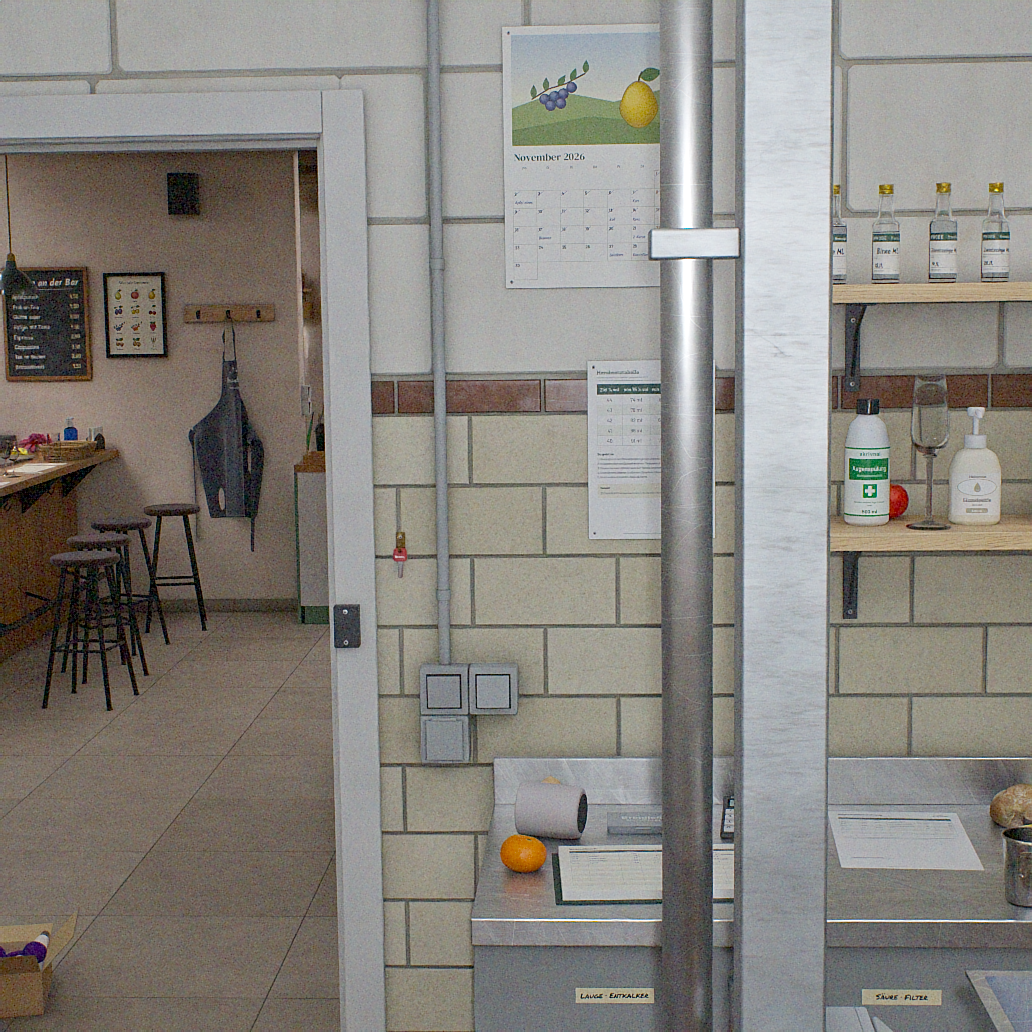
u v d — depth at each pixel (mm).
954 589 3005
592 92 2929
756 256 1381
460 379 3008
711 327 1415
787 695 1423
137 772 6739
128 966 4790
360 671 3057
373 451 3023
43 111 2964
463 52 2936
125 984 4665
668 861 1467
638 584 3030
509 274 2972
